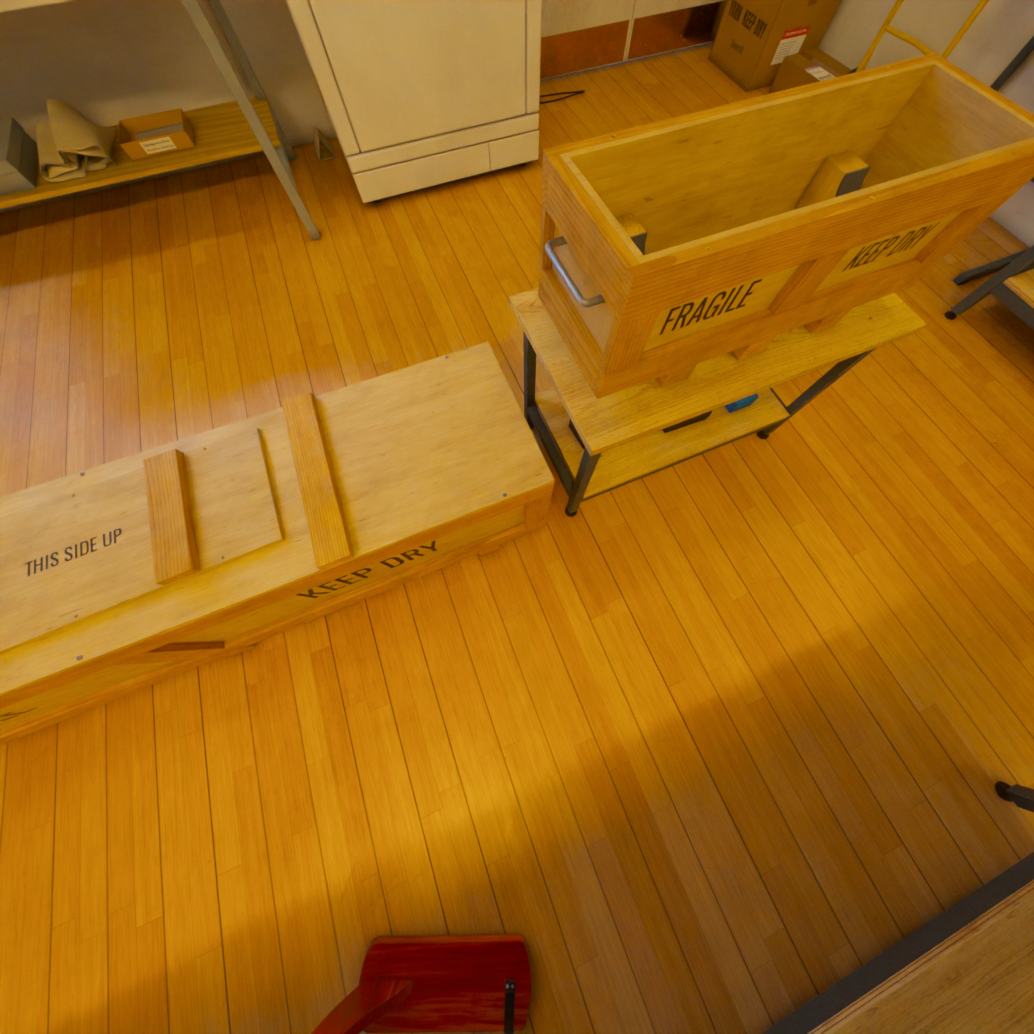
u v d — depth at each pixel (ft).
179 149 4.847
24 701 2.476
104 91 4.919
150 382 4.410
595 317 1.966
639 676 3.291
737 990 2.586
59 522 2.373
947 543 3.726
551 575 3.607
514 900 2.753
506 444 2.624
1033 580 3.597
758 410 3.709
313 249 5.225
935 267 5.117
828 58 6.221
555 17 6.146
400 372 2.846
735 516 3.825
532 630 3.427
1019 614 3.484
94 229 5.366
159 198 5.615
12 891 2.767
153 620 2.199
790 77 6.287
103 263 5.119
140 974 2.610
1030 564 3.652
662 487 3.939
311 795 2.979
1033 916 2.187
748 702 3.220
